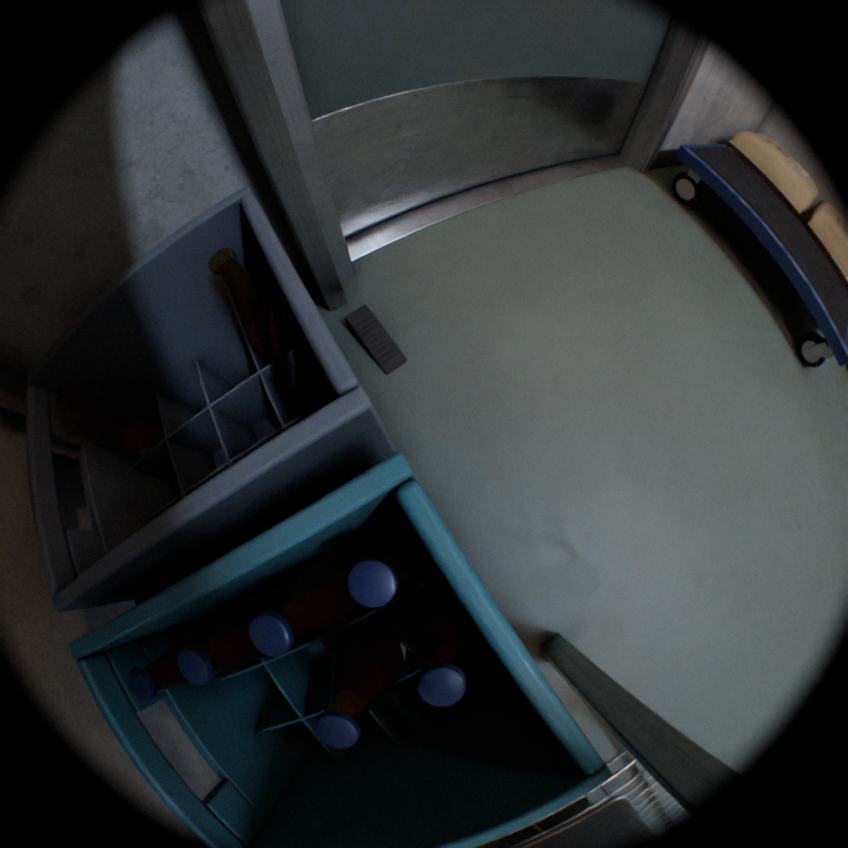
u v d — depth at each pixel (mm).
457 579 162
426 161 502
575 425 486
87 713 154
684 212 631
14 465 231
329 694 319
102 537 251
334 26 214
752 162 531
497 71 361
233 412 418
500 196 621
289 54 187
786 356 510
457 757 210
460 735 244
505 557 440
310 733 347
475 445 484
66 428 257
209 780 225
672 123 492
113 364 301
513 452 479
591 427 484
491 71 358
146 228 270
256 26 141
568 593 420
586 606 413
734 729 289
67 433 257
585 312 539
